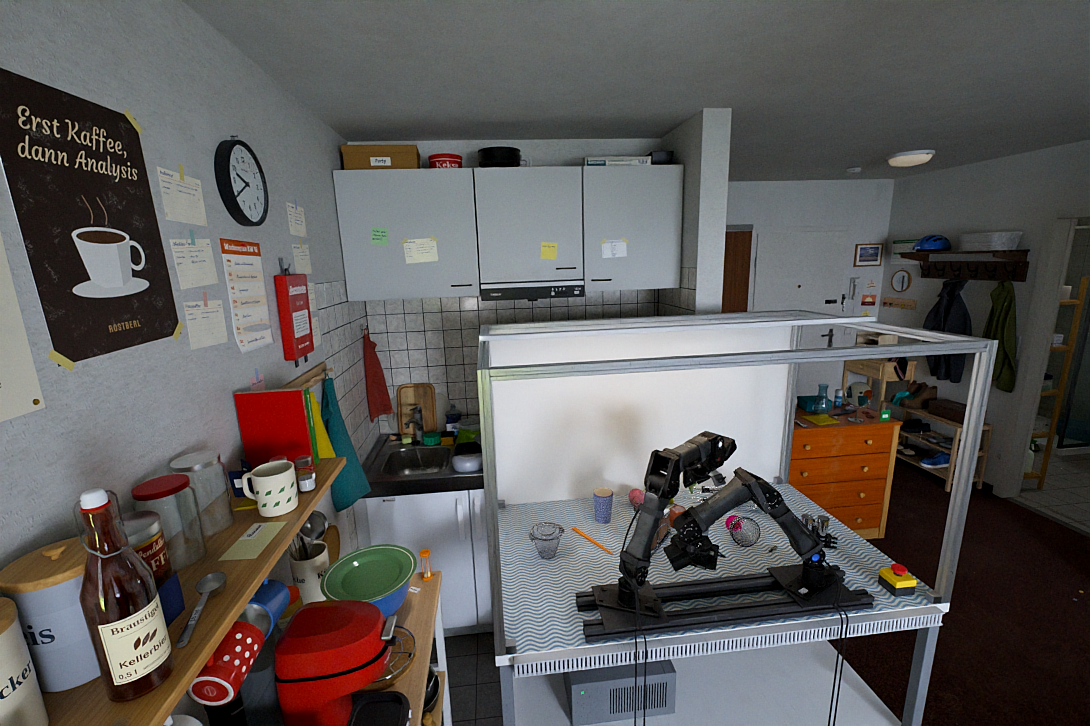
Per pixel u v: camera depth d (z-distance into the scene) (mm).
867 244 4322
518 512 2028
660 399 2067
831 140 2666
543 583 1577
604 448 2089
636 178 2207
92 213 793
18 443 650
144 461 881
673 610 1382
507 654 1297
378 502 2105
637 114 2058
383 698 1041
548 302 2611
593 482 2119
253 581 798
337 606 964
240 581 799
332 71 1491
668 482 1361
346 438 1830
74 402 741
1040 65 1635
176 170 1020
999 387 3392
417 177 2107
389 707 1023
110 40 853
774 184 4132
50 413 699
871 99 1955
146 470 885
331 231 2027
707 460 1550
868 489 2944
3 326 637
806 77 1683
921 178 3972
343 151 2132
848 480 2914
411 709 1027
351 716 994
